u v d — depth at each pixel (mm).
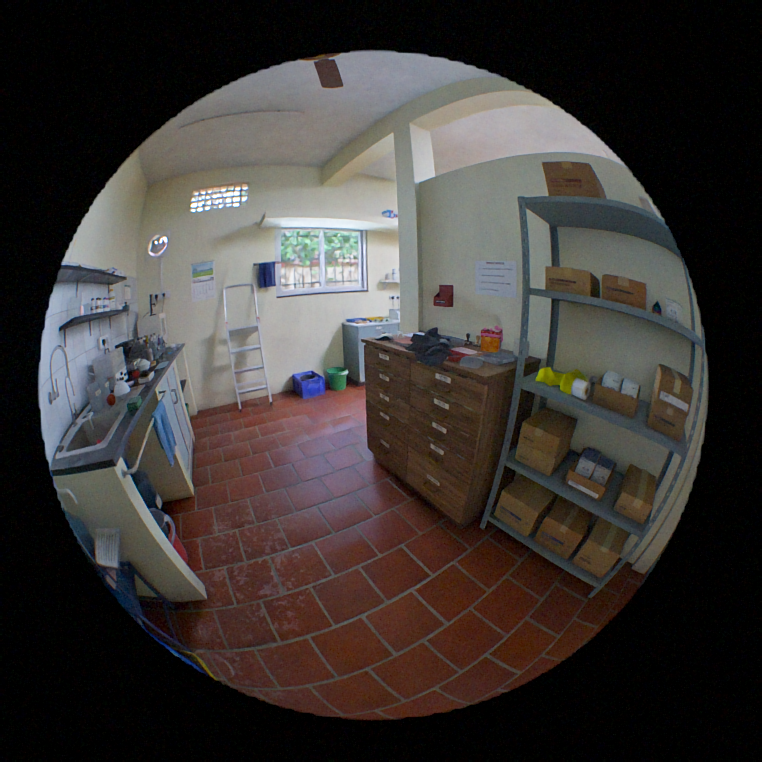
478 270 1462
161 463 1348
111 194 666
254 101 943
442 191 1483
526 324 934
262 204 2574
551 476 976
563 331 1099
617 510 654
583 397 796
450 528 1362
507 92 579
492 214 1245
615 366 874
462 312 1661
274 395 3356
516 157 934
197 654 409
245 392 2894
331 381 3424
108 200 673
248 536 1279
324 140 1995
